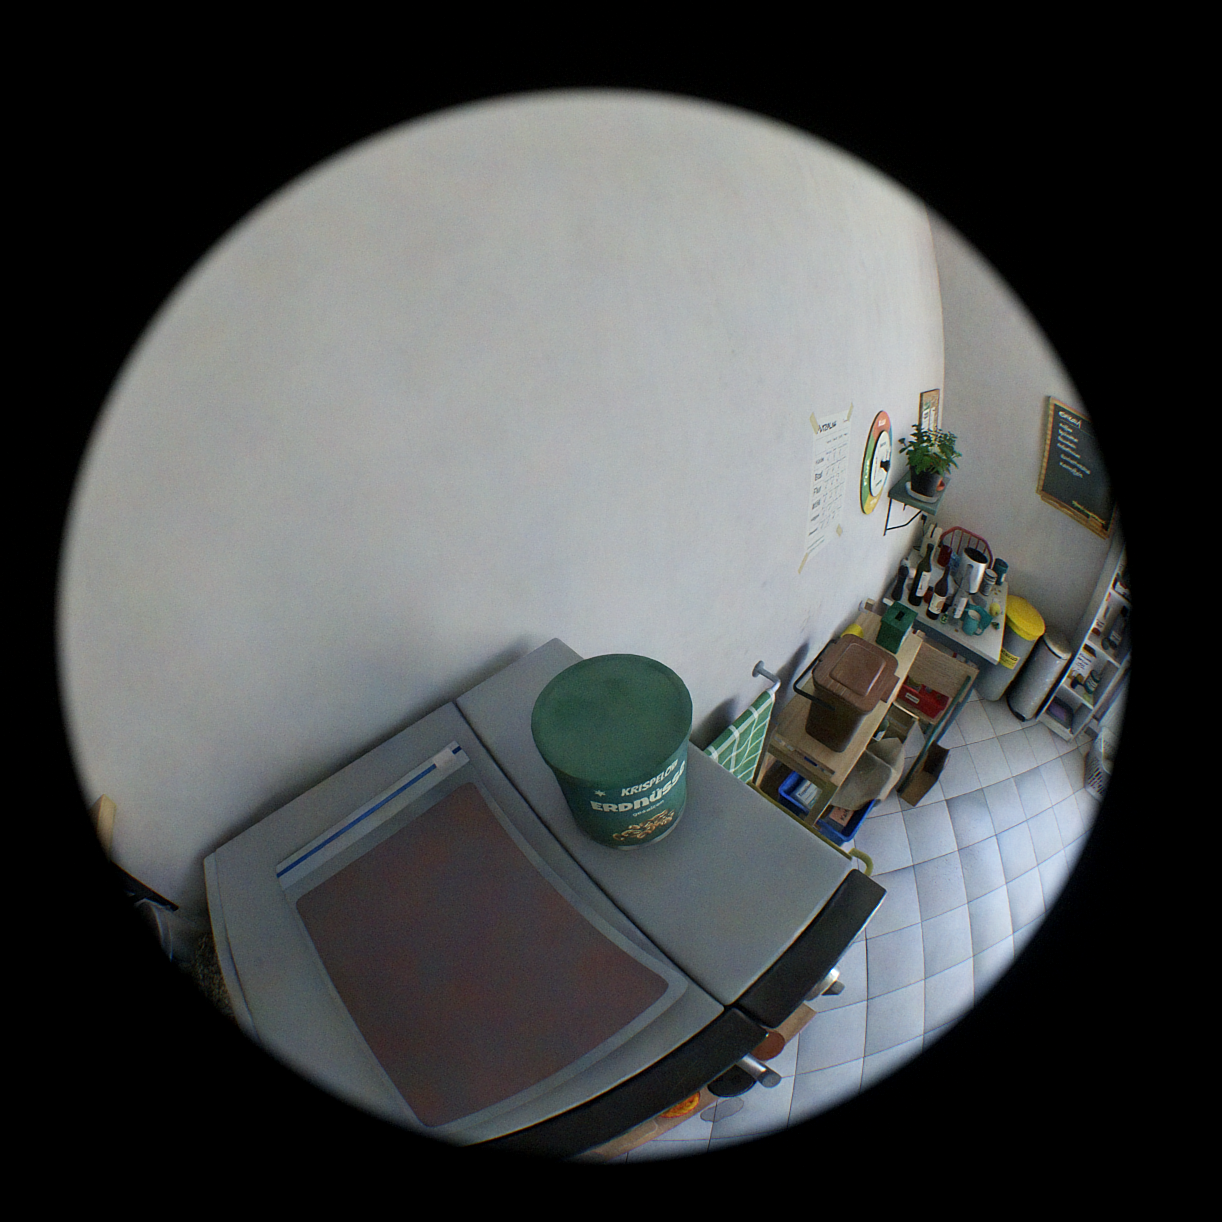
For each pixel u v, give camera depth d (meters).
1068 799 0.941
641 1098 0.096
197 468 0.155
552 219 0.210
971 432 1.402
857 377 0.623
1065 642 1.153
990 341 0.955
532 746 0.289
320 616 0.259
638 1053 0.120
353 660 0.291
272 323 0.144
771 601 0.719
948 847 1.203
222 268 0.092
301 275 0.137
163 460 0.133
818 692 0.854
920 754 1.394
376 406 0.222
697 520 0.481
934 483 0.916
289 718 0.268
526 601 0.377
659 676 0.201
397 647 0.313
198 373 0.125
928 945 0.890
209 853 0.233
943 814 1.341
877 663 0.823
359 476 0.238
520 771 0.274
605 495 0.380
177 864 0.203
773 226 0.324
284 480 0.203
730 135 0.202
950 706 1.183
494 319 0.238
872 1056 0.583
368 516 0.255
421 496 0.274
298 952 0.160
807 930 0.158
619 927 0.182
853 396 0.638
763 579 0.660
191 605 0.184
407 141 0.102
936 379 1.223
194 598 0.185
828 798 0.871
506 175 0.165
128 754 0.157
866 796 1.028
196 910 0.222
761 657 0.802
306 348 0.170
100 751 0.132
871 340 0.614
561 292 0.254
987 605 1.352
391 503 0.262
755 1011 0.128
